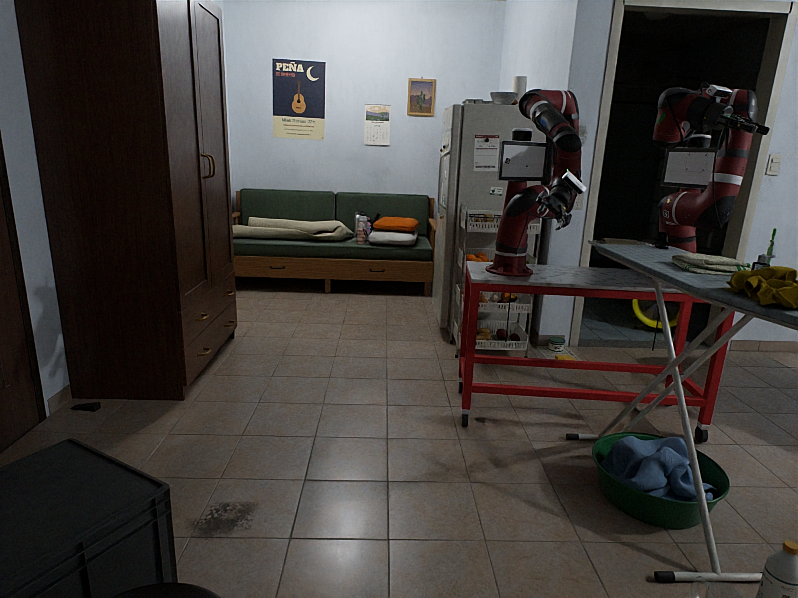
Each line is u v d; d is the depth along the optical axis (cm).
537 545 167.5
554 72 329.0
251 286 467.2
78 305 239.1
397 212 501.4
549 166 333.7
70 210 227.5
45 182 224.0
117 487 120.4
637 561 162.5
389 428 235.3
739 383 299.1
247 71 480.3
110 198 226.6
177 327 243.3
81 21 207.7
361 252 446.0
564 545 168.0
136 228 230.4
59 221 228.6
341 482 195.6
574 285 217.5
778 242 333.0
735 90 195.6
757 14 300.8
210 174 264.9
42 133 218.6
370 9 469.3
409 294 461.2
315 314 394.6
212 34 276.1
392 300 440.4
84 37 209.3
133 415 237.8
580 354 334.3
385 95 489.3
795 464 219.3
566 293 218.8
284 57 478.0
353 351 324.4
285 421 237.8
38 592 99.0
